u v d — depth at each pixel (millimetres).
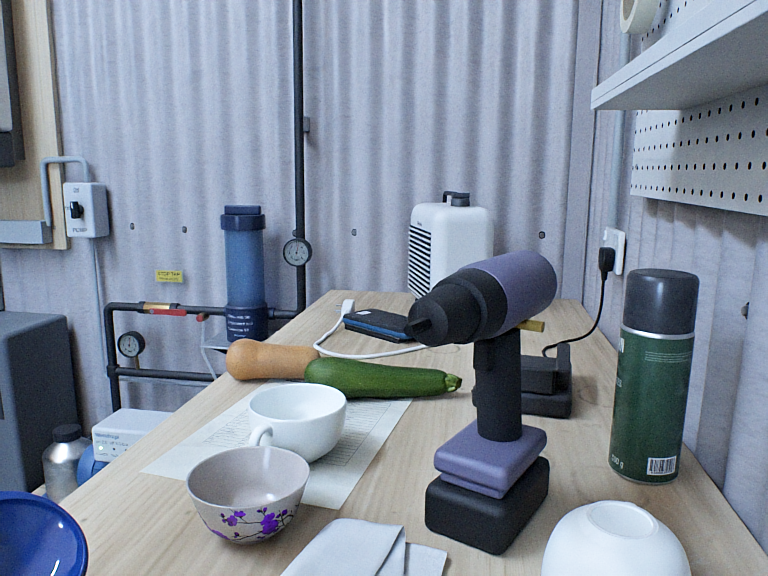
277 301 1512
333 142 1407
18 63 1483
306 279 1484
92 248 1544
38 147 1519
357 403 740
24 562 315
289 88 1413
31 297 1638
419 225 1204
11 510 321
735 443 528
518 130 1342
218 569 428
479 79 1336
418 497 527
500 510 437
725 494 542
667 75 410
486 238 1123
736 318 562
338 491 535
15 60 1478
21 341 1439
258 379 825
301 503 516
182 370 1600
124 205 1542
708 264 631
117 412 1376
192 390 1620
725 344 574
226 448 616
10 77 1465
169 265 1542
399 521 490
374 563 419
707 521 488
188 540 462
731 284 564
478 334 396
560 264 1372
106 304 1607
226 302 1534
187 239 1535
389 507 511
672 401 528
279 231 1472
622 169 1000
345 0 1346
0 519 318
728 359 573
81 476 1329
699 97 524
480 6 1304
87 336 1640
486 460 451
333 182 1426
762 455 503
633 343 535
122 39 1459
